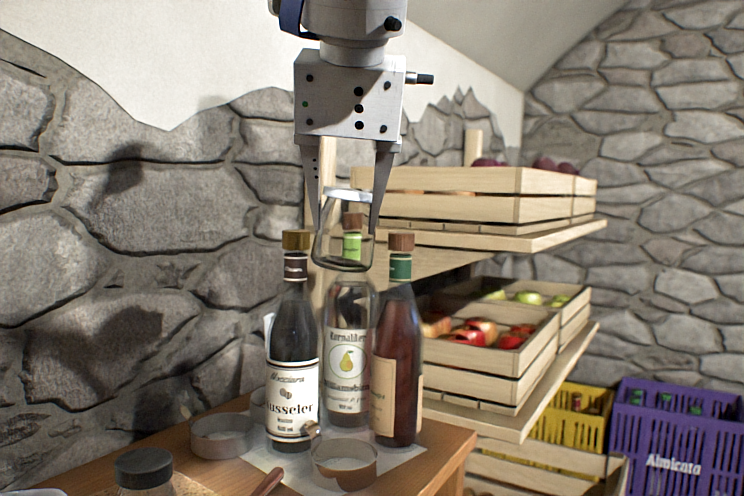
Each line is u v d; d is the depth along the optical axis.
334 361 0.720
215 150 0.774
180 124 0.717
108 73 0.618
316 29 0.440
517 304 1.222
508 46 1.694
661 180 1.934
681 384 1.955
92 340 0.632
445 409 0.870
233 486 0.593
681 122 1.885
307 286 0.964
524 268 2.197
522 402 0.892
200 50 0.733
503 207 0.822
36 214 0.562
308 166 0.536
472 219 0.848
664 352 1.976
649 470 1.736
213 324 0.798
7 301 0.541
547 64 2.033
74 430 0.618
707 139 1.850
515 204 0.812
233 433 0.720
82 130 0.599
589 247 2.072
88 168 0.610
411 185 0.897
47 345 0.583
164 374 0.728
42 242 0.570
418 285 1.424
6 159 0.528
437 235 0.836
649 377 2.007
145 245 0.686
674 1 1.855
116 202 0.645
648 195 1.959
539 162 1.215
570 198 1.092
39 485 0.567
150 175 0.683
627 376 2.045
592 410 1.915
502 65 1.785
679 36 1.860
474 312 1.216
